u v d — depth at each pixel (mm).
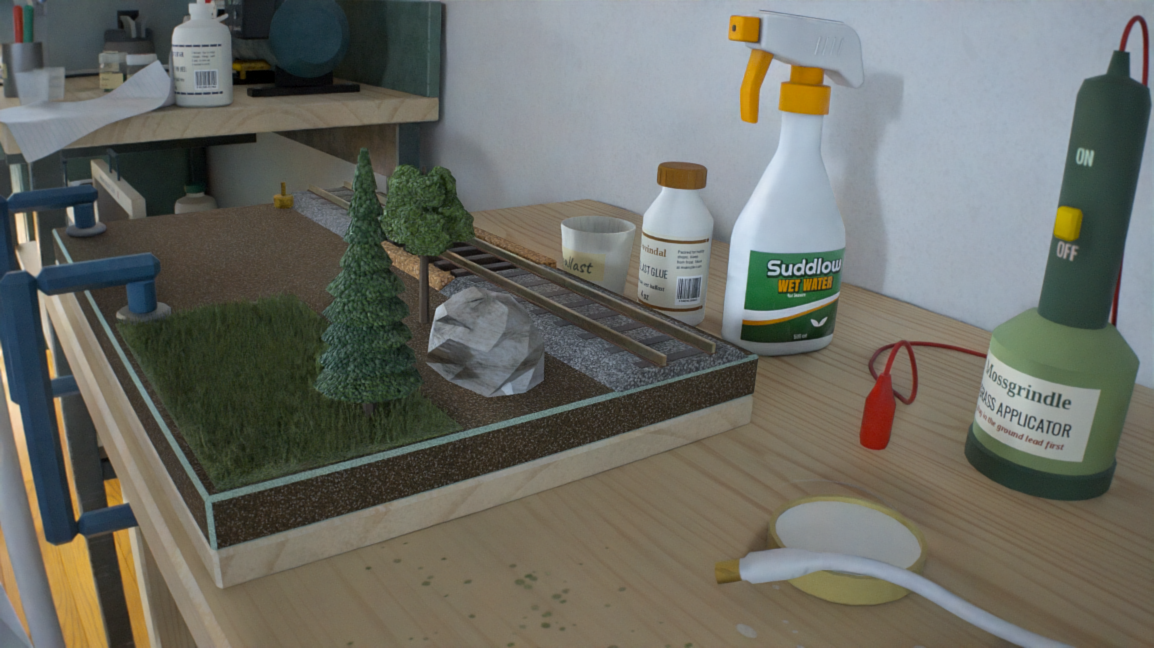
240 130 1170
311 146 1646
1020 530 414
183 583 353
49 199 651
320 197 790
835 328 680
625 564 381
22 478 629
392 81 1407
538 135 1172
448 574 368
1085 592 366
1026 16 640
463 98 1309
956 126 705
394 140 1341
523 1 1153
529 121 1184
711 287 764
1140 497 445
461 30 1285
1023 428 444
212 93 1145
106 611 1256
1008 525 419
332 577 360
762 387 568
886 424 486
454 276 595
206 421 389
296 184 1925
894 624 346
